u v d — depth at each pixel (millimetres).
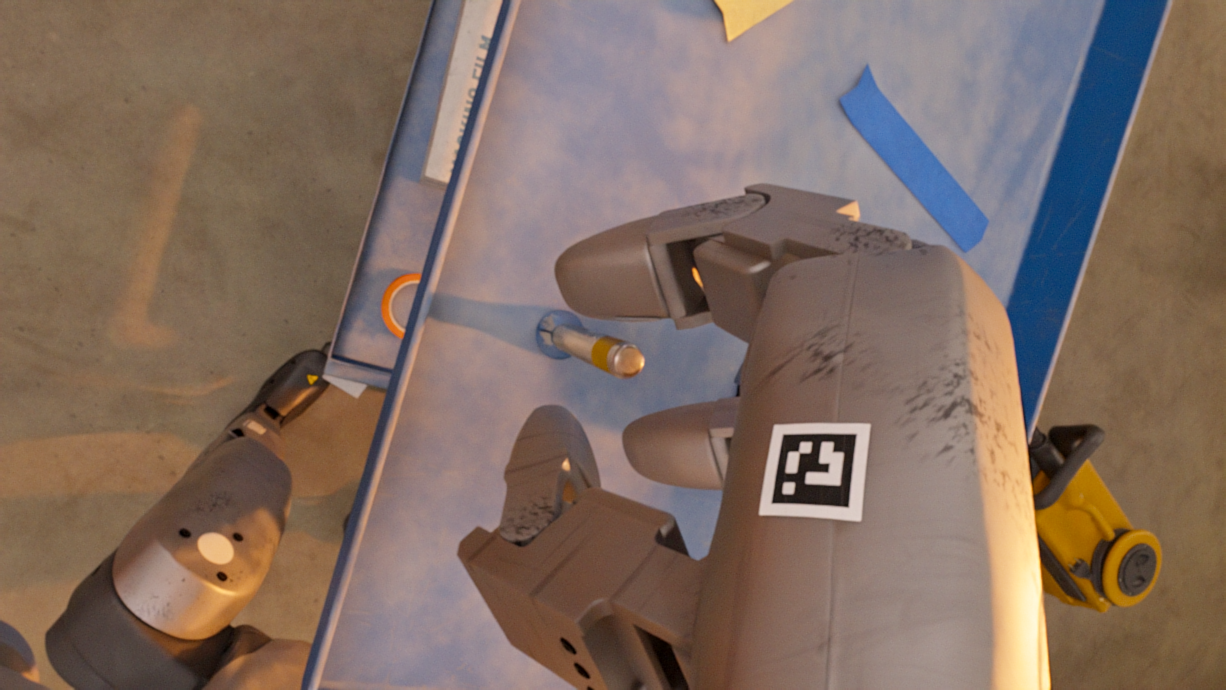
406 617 306
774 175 342
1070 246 381
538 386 313
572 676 124
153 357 1045
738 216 152
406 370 252
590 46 301
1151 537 1365
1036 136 400
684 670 100
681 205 326
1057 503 1316
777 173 342
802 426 88
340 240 1115
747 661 76
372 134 1111
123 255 1014
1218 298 1945
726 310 152
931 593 73
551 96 298
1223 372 2000
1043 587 1538
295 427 1130
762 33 329
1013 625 74
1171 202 1819
